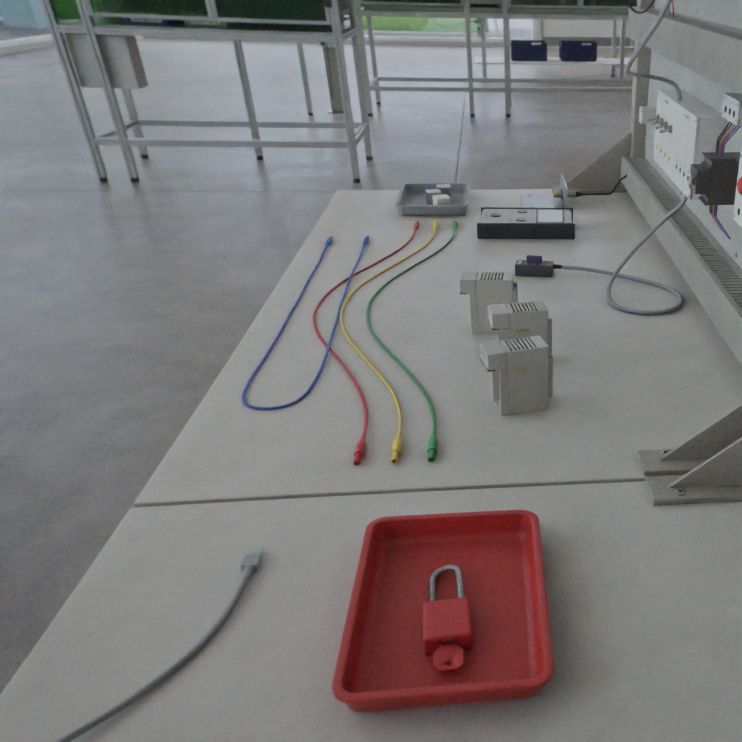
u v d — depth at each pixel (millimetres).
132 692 642
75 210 4238
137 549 791
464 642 669
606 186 2079
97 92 7719
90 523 1925
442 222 1803
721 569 774
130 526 822
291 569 765
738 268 1279
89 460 2161
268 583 748
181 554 784
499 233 1692
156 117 6685
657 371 1151
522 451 954
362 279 1468
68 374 2598
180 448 951
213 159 5386
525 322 1112
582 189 2064
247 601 728
